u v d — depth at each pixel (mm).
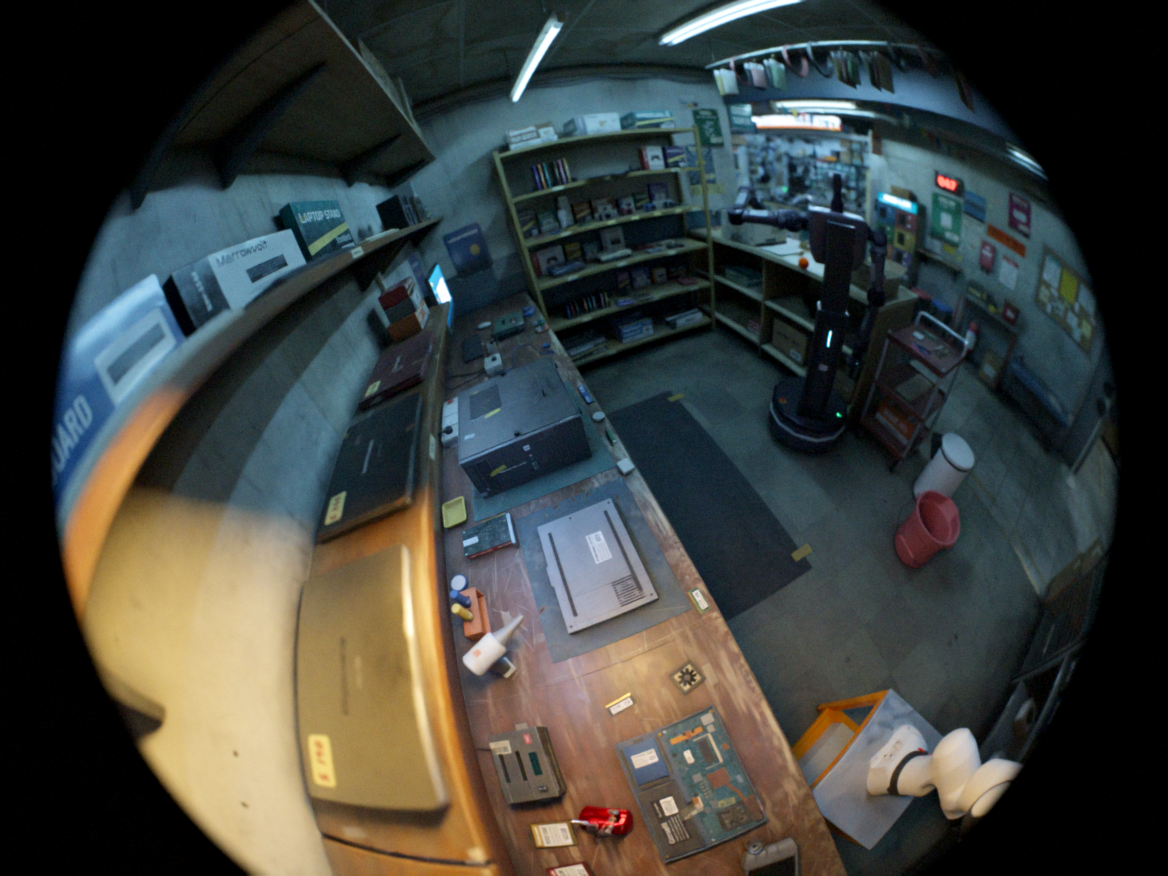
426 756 204
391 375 778
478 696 668
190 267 177
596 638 731
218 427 292
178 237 148
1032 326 836
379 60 532
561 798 466
